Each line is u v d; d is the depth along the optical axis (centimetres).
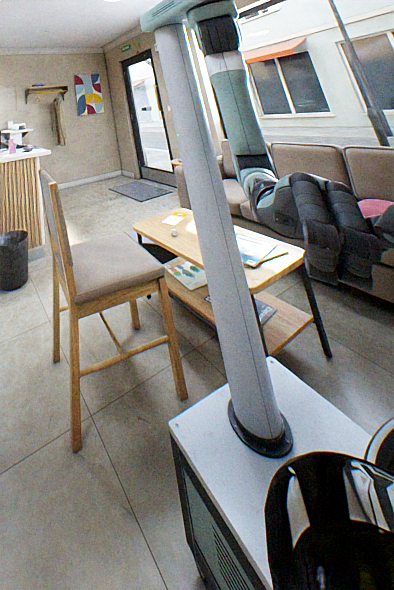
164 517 79.0
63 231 116.5
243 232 155.1
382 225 23.3
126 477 88.6
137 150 460.4
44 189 139.6
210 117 316.0
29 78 477.5
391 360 115.1
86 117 497.5
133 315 148.5
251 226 190.3
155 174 417.1
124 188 405.4
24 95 464.9
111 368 126.5
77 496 85.5
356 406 100.3
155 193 365.7
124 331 146.6
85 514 81.5
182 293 149.9
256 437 69.7
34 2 302.2
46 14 341.6
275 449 67.9
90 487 87.2
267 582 50.1
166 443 96.2
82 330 150.6
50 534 78.4
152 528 77.3
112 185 431.2
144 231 171.0
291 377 85.0
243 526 56.8
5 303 180.8
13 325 160.5
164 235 162.7
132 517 79.8
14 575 72.1
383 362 114.7
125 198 361.8
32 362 134.6
